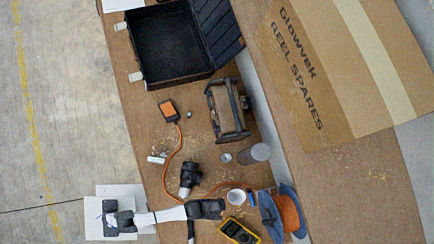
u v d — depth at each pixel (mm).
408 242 742
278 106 790
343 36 597
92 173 2604
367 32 603
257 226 1737
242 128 1646
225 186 1770
